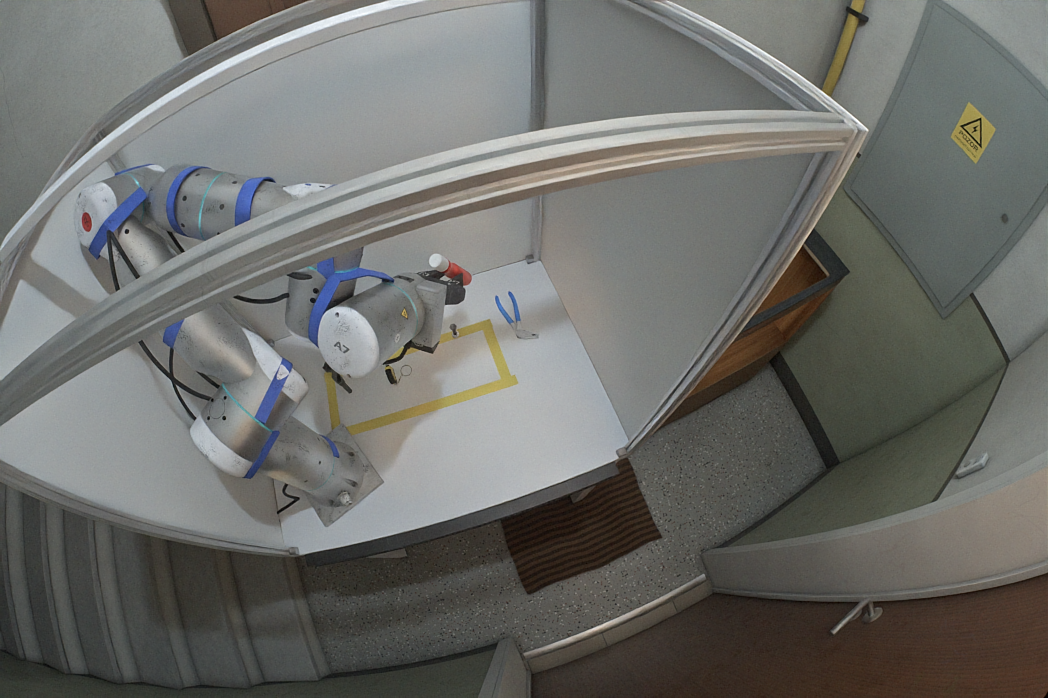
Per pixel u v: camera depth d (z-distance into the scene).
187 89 0.218
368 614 1.367
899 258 0.993
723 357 1.493
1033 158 0.309
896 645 0.315
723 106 0.311
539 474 0.849
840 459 1.500
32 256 0.233
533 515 1.606
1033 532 0.150
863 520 0.667
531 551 1.525
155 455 0.450
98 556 0.823
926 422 0.927
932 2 0.395
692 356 0.527
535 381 0.963
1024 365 0.439
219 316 0.480
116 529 0.991
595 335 0.900
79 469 0.269
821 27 0.798
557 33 0.552
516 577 1.473
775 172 0.285
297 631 1.163
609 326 0.802
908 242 0.920
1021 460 0.240
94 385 0.346
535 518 1.599
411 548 1.535
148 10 0.318
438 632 1.340
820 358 1.552
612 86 0.479
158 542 1.092
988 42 0.283
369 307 0.493
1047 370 0.297
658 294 0.571
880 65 0.744
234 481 0.665
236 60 0.229
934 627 0.267
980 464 0.361
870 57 0.765
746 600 1.068
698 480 1.652
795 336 1.694
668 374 0.612
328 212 0.131
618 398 0.874
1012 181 0.420
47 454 0.217
